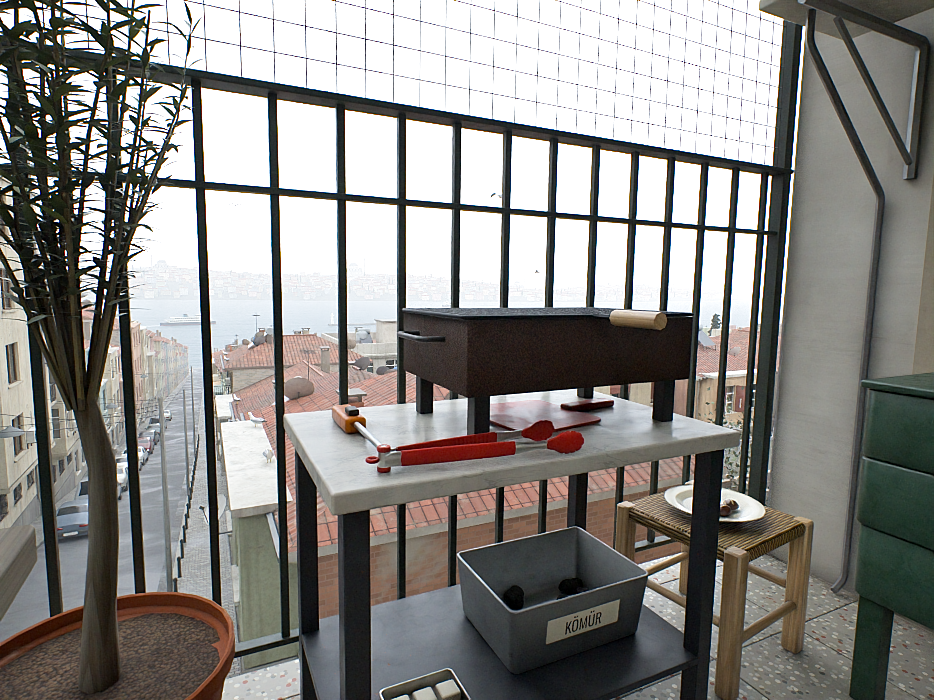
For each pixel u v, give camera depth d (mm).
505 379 714
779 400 1463
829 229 1330
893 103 1198
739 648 953
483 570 979
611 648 873
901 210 1192
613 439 764
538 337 730
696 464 842
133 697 621
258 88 843
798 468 1422
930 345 1153
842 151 1297
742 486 1477
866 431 925
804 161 1379
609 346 785
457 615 955
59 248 602
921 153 1155
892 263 1211
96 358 592
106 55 532
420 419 864
